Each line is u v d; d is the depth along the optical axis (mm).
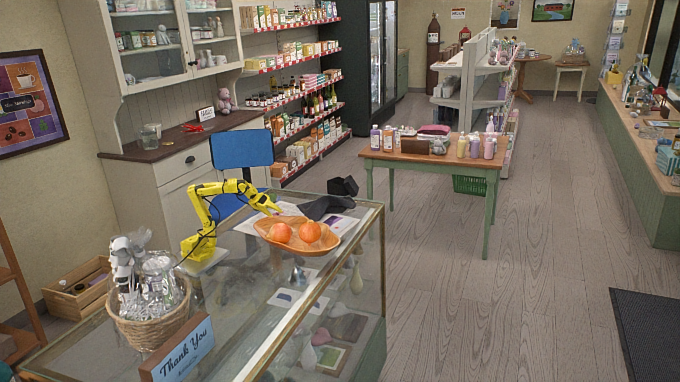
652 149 3928
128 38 2990
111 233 3315
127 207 3247
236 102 4192
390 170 3887
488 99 4477
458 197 4263
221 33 3795
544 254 3283
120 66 2835
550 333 2533
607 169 4747
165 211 3142
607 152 5228
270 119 4622
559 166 4890
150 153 3077
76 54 2882
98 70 2863
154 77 3350
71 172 2977
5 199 2630
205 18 3955
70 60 2892
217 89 4198
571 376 2253
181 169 3240
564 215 3832
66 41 2857
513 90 8298
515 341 2485
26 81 2653
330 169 5128
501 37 8049
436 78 8552
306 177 4928
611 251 3286
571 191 4277
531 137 5896
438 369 2322
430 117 7112
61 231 2960
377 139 3257
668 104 5324
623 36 6999
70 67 2897
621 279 2972
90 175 3106
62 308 2817
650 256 3208
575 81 7871
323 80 5442
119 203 3264
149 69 3447
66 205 2971
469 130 4584
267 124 4425
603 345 2437
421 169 3167
